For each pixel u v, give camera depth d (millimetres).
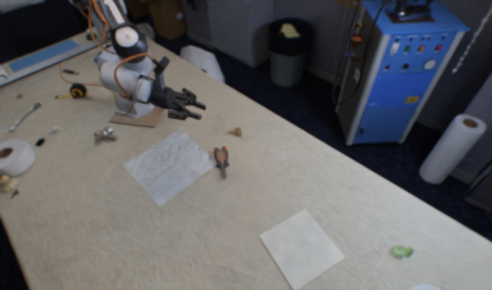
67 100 1707
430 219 1072
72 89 1661
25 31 3545
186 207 1166
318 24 2766
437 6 1813
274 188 1204
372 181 1200
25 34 3561
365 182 1199
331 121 2639
